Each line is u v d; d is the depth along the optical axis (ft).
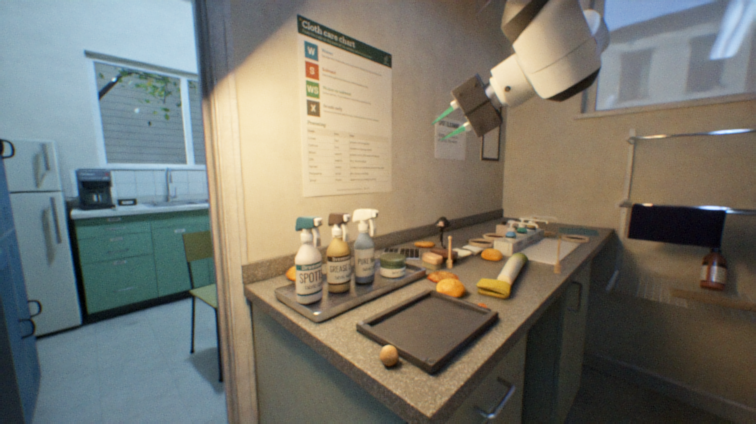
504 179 6.931
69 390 5.347
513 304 2.327
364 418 1.698
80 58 8.367
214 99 2.438
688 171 4.808
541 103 6.223
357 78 3.513
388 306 2.288
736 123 4.409
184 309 8.517
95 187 7.989
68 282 7.170
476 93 1.891
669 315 5.141
